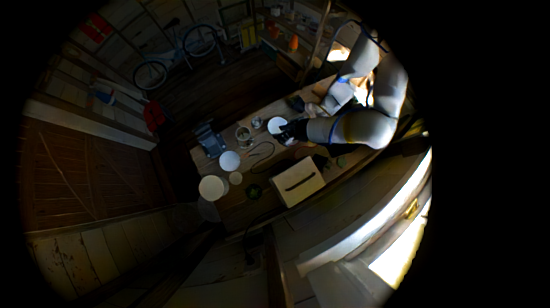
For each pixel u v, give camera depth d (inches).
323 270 9.40
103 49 44.49
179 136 76.17
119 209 43.85
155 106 67.01
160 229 50.63
